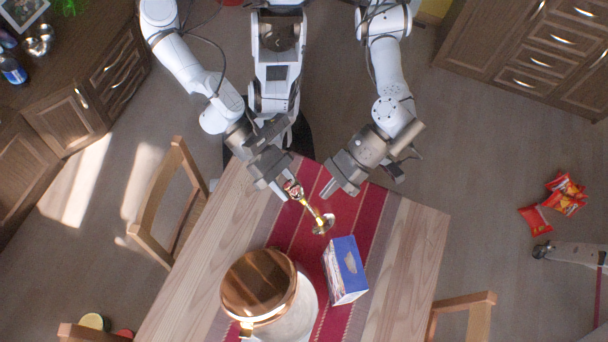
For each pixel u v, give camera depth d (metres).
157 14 0.891
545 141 2.458
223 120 0.947
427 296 1.215
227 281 1.125
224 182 1.321
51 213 1.974
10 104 1.652
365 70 2.578
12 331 1.725
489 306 1.129
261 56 1.410
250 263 1.146
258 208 1.292
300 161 1.379
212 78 0.929
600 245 1.699
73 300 1.805
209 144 2.230
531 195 2.276
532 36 2.183
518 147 2.418
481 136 2.429
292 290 1.053
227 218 1.267
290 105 1.606
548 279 2.060
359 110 2.431
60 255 1.888
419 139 2.376
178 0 2.583
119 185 2.073
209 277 1.180
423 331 1.168
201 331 1.113
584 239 2.182
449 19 2.501
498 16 2.160
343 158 0.995
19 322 1.744
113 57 1.922
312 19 2.739
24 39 1.809
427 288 1.226
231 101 0.939
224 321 1.128
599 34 2.047
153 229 1.987
